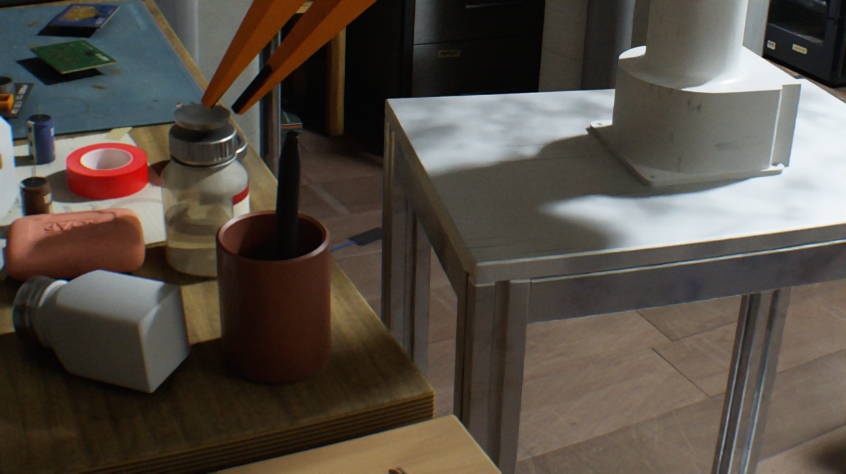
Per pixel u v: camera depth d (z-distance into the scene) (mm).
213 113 663
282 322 546
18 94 870
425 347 1006
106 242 630
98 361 524
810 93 1088
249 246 588
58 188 743
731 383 1205
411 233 975
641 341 2064
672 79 853
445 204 769
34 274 606
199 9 1818
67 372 535
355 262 2258
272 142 2015
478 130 913
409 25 2702
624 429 1780
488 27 2855
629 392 1890
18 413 493
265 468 488
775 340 1173
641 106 854
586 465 1675
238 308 544
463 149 870
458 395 742
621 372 1952
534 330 2069
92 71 969
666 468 1683
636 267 740
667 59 858
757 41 2723
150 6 1218
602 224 761
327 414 538
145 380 520
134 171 749
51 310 525
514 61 2929
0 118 690
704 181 850
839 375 1987
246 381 555
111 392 525
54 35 1071
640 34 2350
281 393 549
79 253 619
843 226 798
